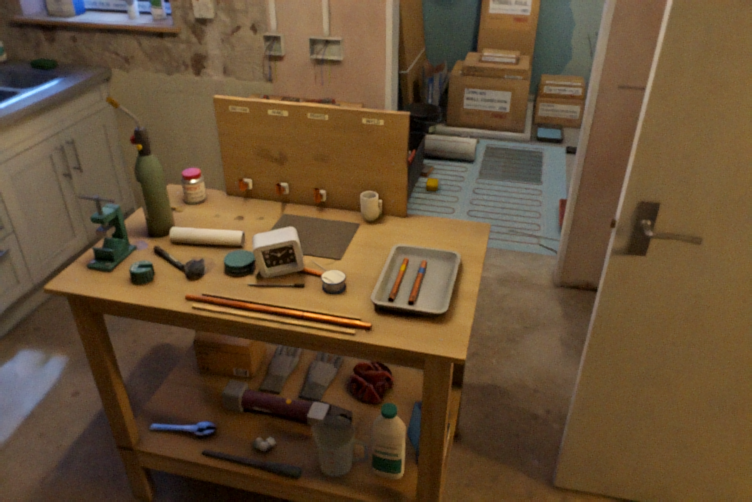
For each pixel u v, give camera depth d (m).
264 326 1.398
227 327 1.473
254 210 1.856
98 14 2.966
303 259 1.566
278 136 1.782
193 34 2.788
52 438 2.199
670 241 1.485
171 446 1.851
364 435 1.889
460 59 5.147
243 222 1.794
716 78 1.274
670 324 1.608
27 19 2.897
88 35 2.915
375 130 1.698
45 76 2.872
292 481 1.748
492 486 2.036
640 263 1.533
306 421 1.912
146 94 3.004
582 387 1.781
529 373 2.487
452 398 2.021
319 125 1.732
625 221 1.483
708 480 1.869
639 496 1.968
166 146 3.136
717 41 1.237
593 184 2.687
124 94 3.034
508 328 2.728
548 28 4.854
